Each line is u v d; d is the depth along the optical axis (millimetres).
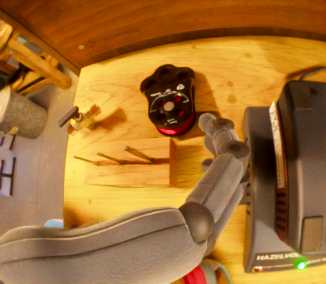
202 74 238
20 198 1658
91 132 284
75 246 65
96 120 284
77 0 158
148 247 65
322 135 86
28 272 54
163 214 72
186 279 155
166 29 221
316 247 76
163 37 254
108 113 278
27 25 189
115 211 249
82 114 247
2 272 52
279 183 126
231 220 200
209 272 146
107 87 289
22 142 1778
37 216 1524
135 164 211
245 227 188
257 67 212
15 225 1649
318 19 131
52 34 209
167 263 68
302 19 145
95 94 295
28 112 1430
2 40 798
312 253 78
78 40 233
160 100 221
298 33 185
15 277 52
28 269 54
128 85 275
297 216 88
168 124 204
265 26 183
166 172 198
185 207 78
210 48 239
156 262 66
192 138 230
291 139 97
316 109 89
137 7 181
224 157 94
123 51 288
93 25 206
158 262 66
